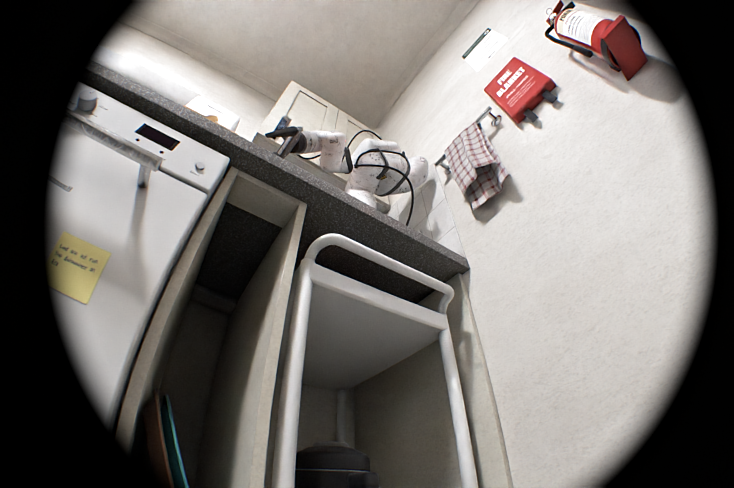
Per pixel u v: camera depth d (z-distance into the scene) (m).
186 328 0.791
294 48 1.835
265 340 0.429
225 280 0.824
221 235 0.704
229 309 0.895
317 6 1.659
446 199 1.070
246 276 0.814
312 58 1.893
